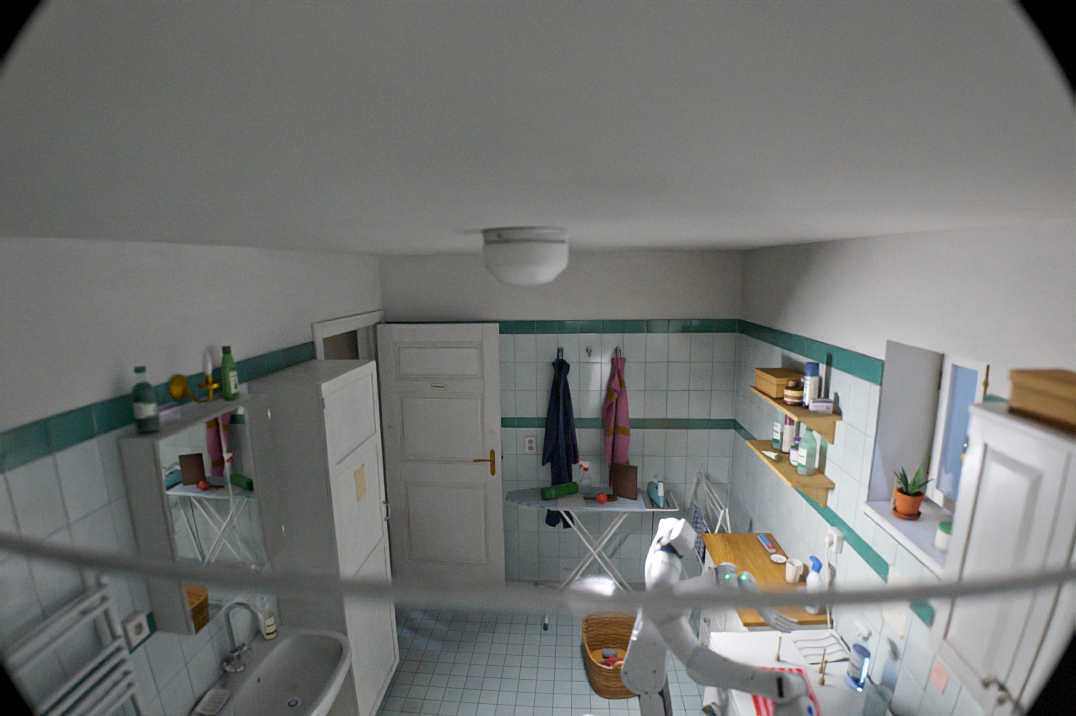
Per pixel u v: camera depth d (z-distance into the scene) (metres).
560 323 3.644
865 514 1.943
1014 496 0.971
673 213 1.214
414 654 3.182
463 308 3.691
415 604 0.497
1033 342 1.149
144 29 0.238
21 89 0.276
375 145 0.529
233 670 1.831
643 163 0.644
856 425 2.030
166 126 0.410
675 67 0.331
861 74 0.324
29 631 1.084
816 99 0.383
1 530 1.047
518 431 3.802
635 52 0.308
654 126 0.476
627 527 3.861
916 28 0.248
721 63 0.321
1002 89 0.316
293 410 2.129
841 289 2.170
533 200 0.967
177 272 1.722
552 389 3.625
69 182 0.583
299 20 0.251
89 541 1.323
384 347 3.616
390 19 0.258
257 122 0.424
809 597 0.467
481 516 3.754
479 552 3.805
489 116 0.440
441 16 0.258
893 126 0.442
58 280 1.250
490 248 1.585
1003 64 0.273
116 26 0.229
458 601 0.492
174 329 1.713
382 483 2.780
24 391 1.149
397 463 3.753
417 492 3.780
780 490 2.815
